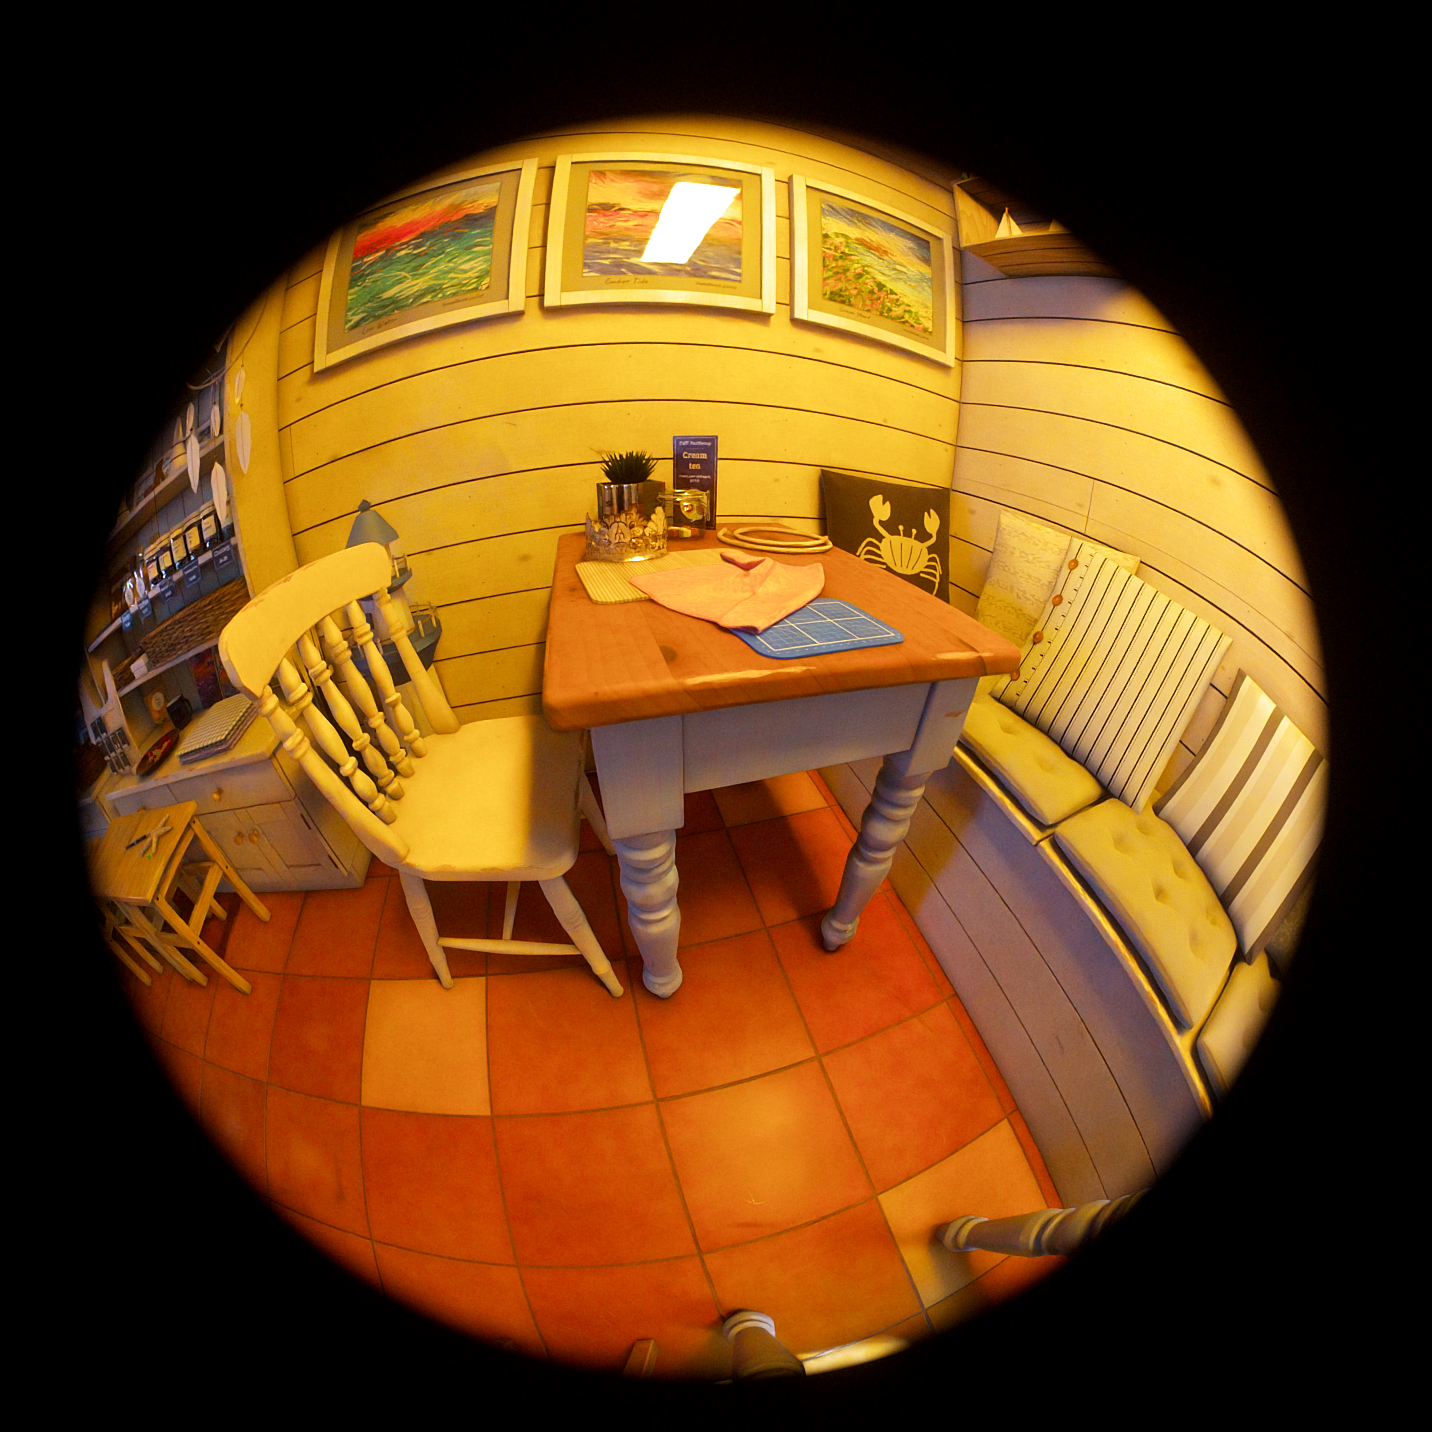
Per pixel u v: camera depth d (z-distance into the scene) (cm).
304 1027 61.9
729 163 37.2
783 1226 44.6
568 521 95.6
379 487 74.8
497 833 61.5
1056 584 68.3
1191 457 33.4
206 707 77.7
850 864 74.5
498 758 75.6
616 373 76.3
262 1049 51.9
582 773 75.3
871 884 73.2
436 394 66.6
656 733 41.1
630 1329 25.0
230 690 80.0
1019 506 88.1
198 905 53.4
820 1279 34.0
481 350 63.6
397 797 65.6
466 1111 58.8
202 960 61.8
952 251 55.4
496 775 71.9
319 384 51.4
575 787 70.3
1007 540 84.2
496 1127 57.4
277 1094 44.8
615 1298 31.1
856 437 97.1
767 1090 67.8
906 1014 78.4
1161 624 47.8
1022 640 85.2
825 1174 52.7
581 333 67.9
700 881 109.4
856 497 98.8
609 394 79.2
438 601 96.9
